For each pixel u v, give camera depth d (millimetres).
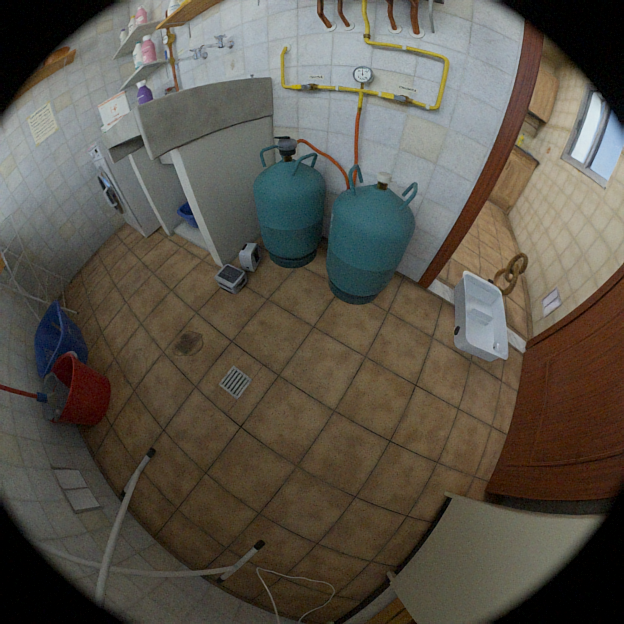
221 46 328
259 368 776
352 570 336
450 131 397
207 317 884
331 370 776
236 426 659
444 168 516
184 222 1207
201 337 834
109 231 1254
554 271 729
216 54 401
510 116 211
